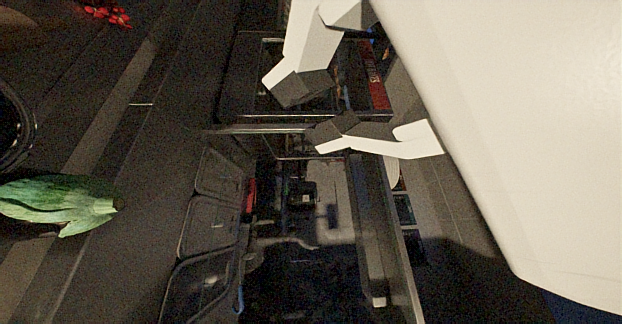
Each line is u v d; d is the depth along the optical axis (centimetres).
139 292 29.5
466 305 199.9
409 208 245.8
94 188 15.9
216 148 55.1
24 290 21.2
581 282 5.0
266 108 71.2
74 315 21.5
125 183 28.1
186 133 42.6
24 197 13.4
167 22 47.4
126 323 27.3
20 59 22.1
